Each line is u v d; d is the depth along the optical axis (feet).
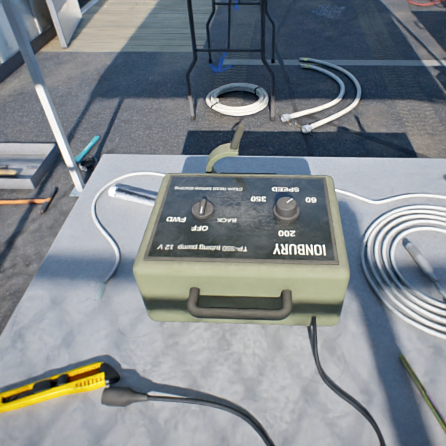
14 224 5.850
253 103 8.257
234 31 12.009
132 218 2.464
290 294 1.644
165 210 1.865
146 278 1.645
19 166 6.926
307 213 1.838
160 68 10.013
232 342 1.835
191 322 1.915
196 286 1.668
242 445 1.517
